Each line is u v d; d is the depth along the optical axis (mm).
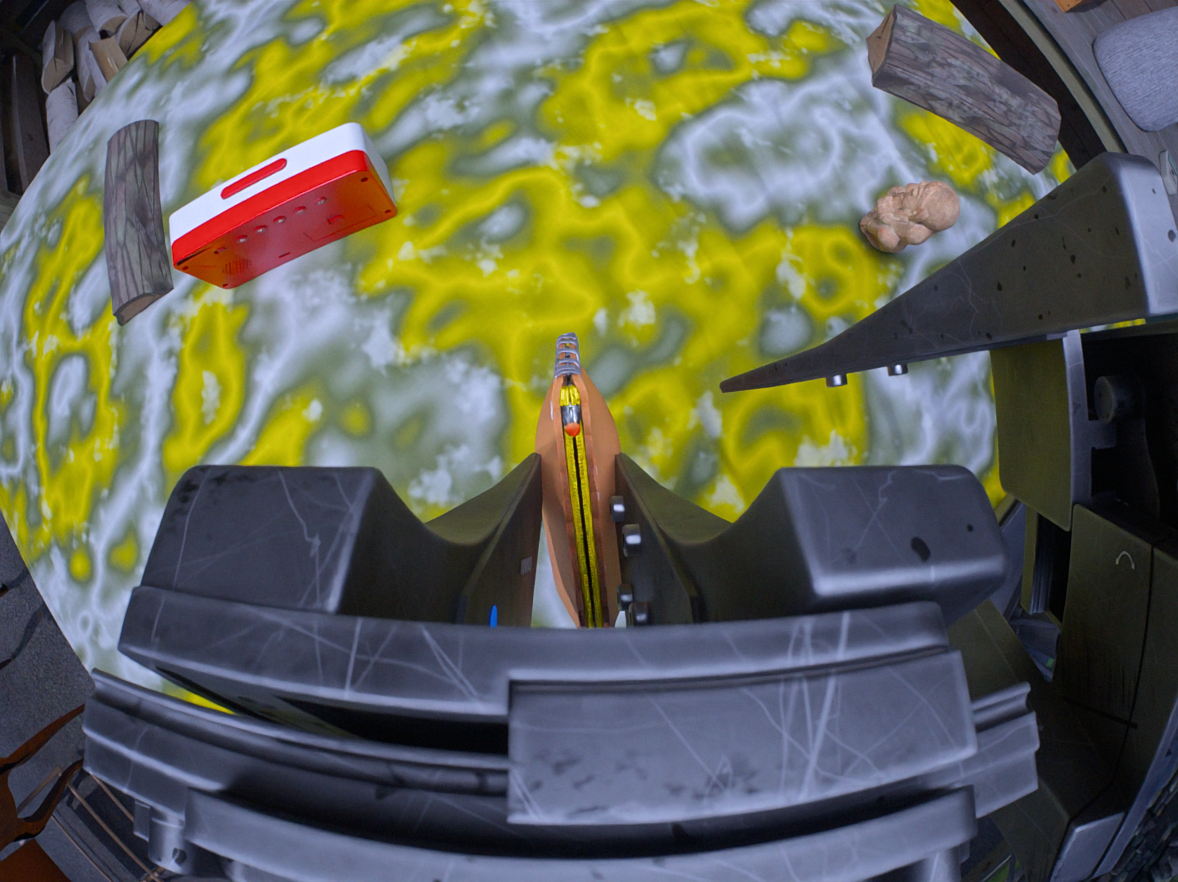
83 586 349
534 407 375
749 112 373
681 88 368
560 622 385
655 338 378
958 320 76
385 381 366
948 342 80
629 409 380
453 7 349
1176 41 229
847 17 374
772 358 385
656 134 369
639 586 105
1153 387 59
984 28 945
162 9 445
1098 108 548
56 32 372
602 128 366
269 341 356
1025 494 104
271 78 339
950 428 402
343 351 362
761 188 378
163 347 348
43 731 831
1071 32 481
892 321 91
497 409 373
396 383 366
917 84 359
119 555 352
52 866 769
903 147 385
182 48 324
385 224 359
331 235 343
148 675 360
